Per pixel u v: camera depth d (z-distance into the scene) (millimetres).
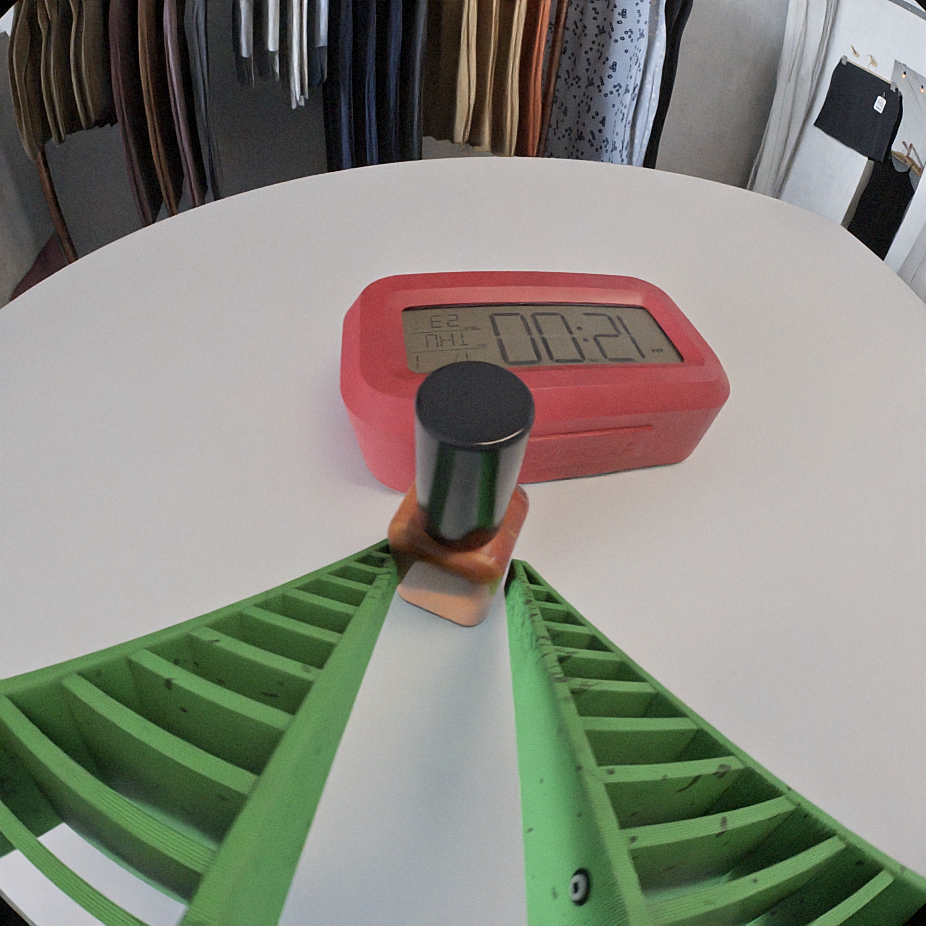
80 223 697
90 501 116
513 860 71
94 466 125
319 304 186
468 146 1114
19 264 430
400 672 100
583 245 243
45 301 200
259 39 445
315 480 131
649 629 110
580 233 255
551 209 277
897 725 77
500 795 82
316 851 67
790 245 354
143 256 225
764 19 705
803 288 277
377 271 205
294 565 114
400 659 102
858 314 281
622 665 60
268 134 833
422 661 102
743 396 173
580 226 263
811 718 88
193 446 135
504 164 346
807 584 118
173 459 131
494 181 308
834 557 125
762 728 89
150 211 520
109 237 794
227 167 852
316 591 69
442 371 60
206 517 120
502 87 600
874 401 194
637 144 735
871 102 653
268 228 239
